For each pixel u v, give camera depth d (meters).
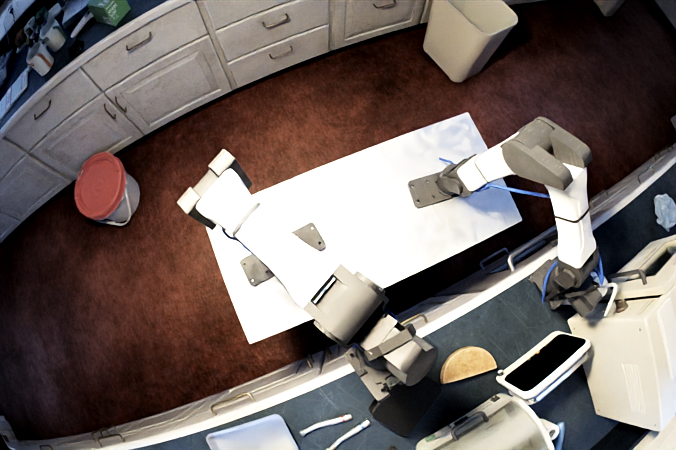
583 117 2.010
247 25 1.368
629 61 2.194
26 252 1.589
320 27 1.614
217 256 0.864
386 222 0.908
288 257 0.422
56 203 1.675
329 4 1.501
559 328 0.871
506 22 1.619
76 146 1.385
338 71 1.941
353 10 1.583
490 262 1.777
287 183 0.913
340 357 1.107
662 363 0.541
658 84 2.190
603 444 0.768
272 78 1.909
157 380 1.540
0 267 1.535
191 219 1.723
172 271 1.663
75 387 1.462
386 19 1.754
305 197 0.908
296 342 1.640
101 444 0.856
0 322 1.448
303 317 0.849
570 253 0.592
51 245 1.621
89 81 1.110
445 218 0.920
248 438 0.765
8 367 1.382
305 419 0.788
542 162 0.507
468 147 0.966
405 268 0.888
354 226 0.901
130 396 1.502
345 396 0.807
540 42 2.113
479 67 1.895
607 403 0.743
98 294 1.599
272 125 1.850
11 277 1.538
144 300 1.620
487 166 0.682
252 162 1.803
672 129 2.101
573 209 0.531
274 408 0.789
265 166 1.802
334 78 1.930
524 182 1.879
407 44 2.012
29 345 1.464
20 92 0.901
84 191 1.472
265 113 1.862
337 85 1.921
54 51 0.954
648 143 2.033
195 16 1.167
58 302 1.558
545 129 0.541
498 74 2.016
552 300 0.763
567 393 0.833
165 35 1.167
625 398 0.659
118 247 1.662
